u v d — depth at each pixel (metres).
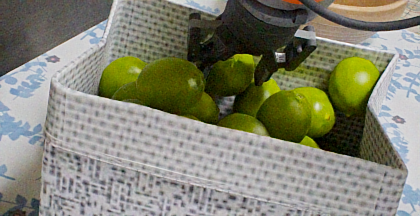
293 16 0.564
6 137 0.855
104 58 0.786
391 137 1.001
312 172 0.606
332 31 1.083
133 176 0.630
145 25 0.810
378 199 0.611
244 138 0.600
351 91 0.754
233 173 0.611
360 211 0.618
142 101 0.693
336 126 0.851
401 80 1.147
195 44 0.696
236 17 0.640
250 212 0.632
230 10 0.648
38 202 0.772
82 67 0.662
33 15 1.204
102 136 0.614
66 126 0.616
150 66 0.683
